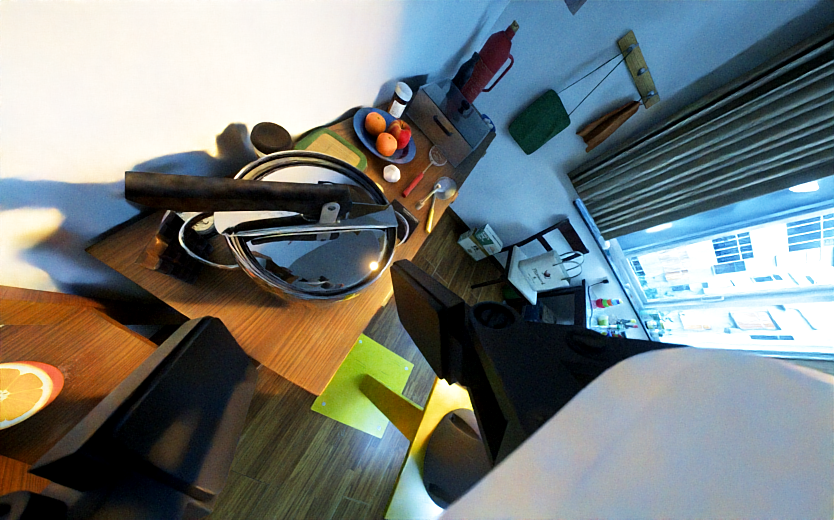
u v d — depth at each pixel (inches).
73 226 8.14
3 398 6.70
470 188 64.27
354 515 36.29
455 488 14.46
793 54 21.05
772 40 22.51
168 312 16.16
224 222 7.36
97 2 5.03
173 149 9.57
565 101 37.74
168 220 7.62
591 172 42.08
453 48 28.89
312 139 17.04
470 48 34.70
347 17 11.94
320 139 17.52
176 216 7.88
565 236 58.26
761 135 26.32
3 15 4.14
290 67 11.58
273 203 6.84
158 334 18.31
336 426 39.23
